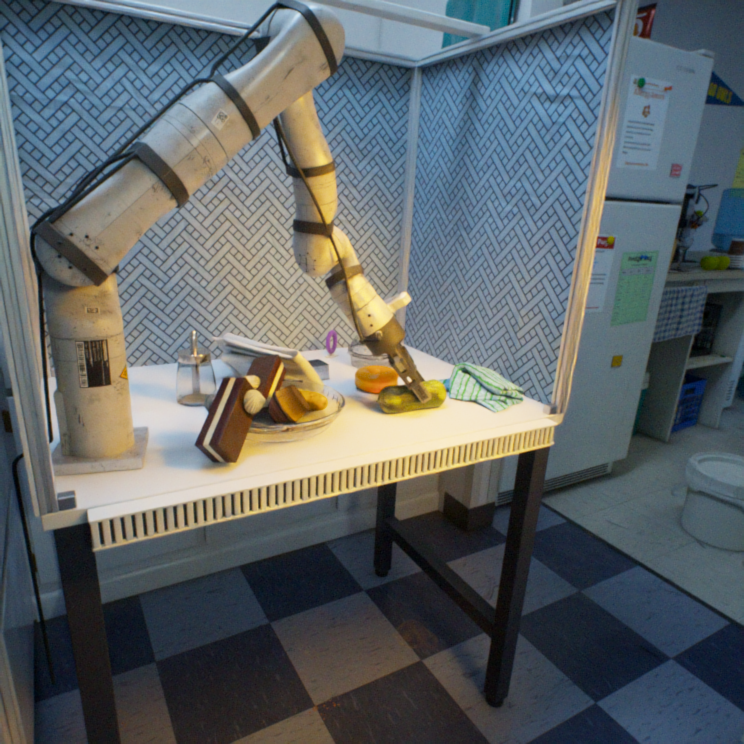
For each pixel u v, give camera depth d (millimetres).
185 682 1346
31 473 639
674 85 1880
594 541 2003
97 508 685
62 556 697
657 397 2922
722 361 2962
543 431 1018
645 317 2200
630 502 2287
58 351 725
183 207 1184
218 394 820
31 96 1003
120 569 1599
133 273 1176
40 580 1477
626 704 1342
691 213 2639
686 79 1899
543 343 1102
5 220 554
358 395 1122
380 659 1440
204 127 697
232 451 788
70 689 1313
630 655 1492
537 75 1034
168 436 891
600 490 2375
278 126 819
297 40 713
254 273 1304
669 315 2473
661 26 2797
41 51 990
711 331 3089
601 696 1361
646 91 1822
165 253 1195
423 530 2022
